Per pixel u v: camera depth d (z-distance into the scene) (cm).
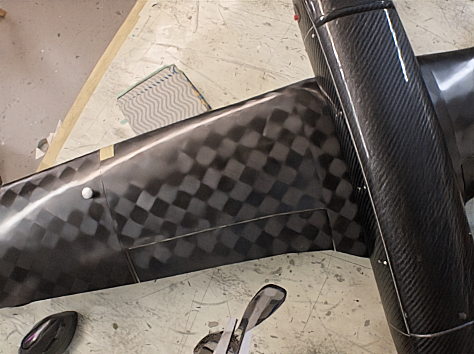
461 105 43.2
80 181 40.1
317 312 50.6
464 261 35.9
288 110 42.4
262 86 59.0
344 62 37.6
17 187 40.0
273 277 51.9
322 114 42.4
